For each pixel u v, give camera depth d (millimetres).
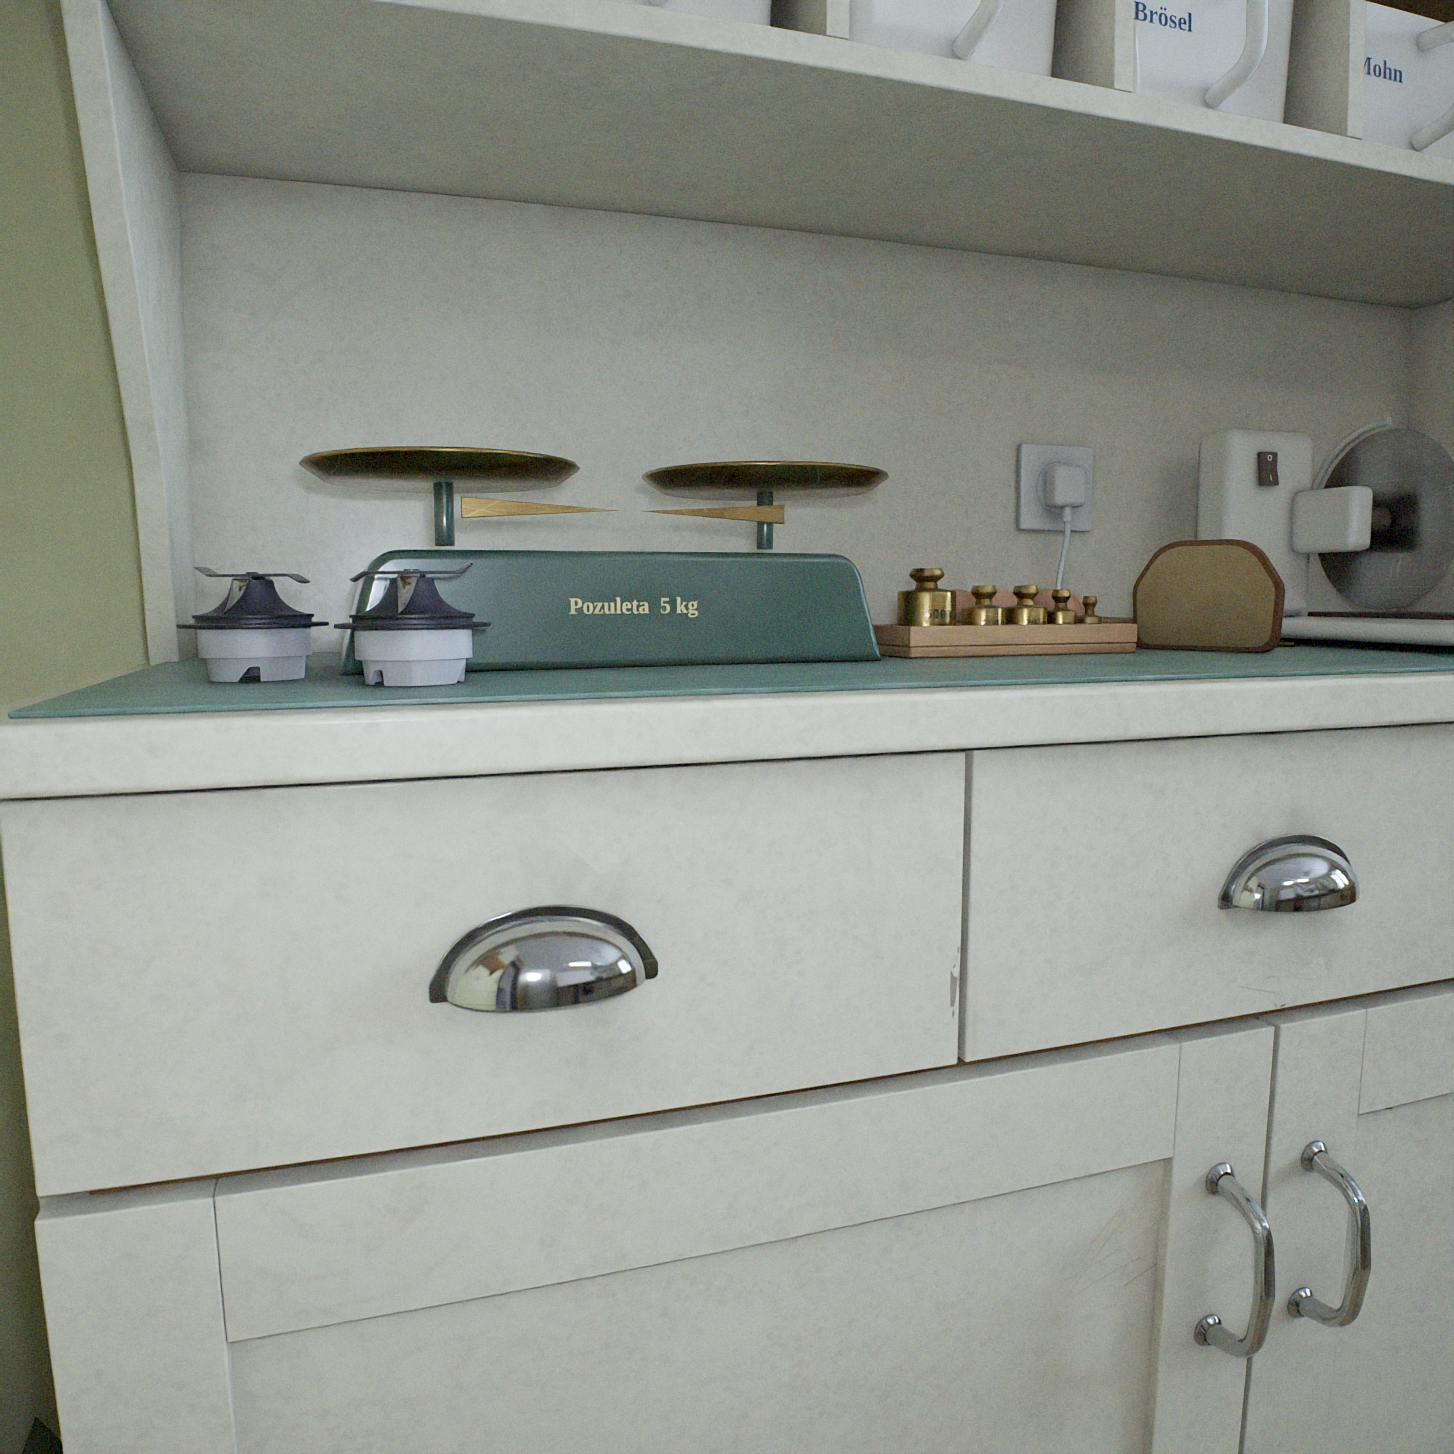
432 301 874
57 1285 438
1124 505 1104
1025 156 795
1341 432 1185
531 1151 498
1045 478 1060
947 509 1040
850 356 992
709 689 506
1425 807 655
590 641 646
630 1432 539
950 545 1045
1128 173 824
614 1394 533
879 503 1017
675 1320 539
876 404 1006
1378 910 652
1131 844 586
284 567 861
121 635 848
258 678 585
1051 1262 611
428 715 443
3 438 807
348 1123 470
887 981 547
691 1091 520
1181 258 1034
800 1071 537
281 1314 469
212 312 824
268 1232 464
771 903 522
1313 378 1164
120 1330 448
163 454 717
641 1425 540
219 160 788
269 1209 463
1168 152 783
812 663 694
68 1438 446
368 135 752
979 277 1025
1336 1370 699
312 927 456
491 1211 495
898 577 1032
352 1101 469
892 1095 556
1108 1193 619
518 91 689
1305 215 908
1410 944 664
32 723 402
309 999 459
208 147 764
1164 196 872
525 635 632
